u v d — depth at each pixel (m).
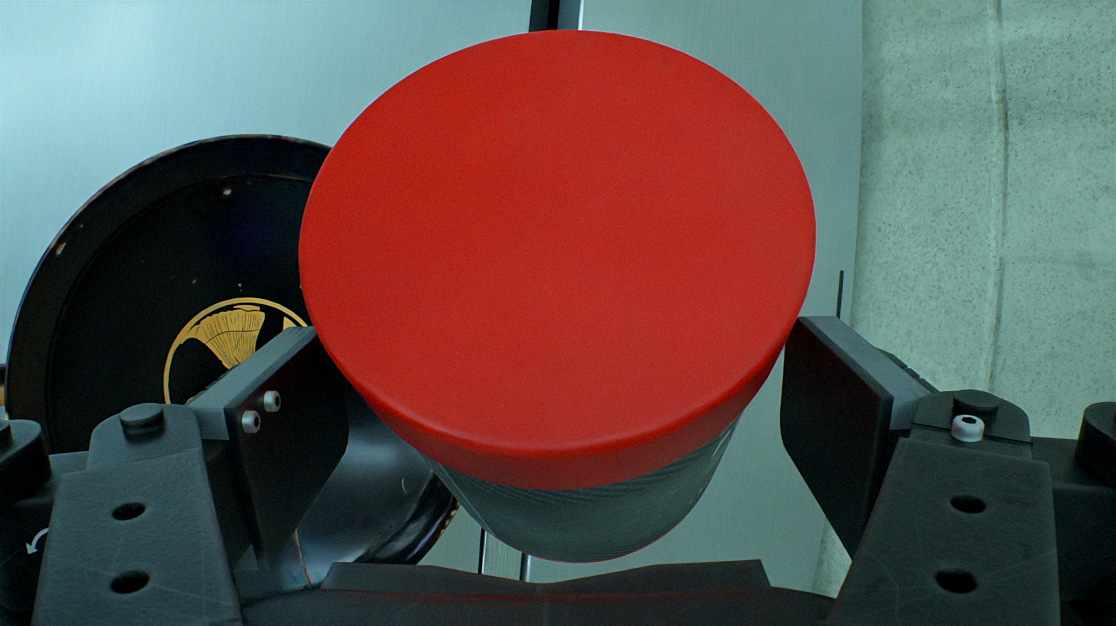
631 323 0.090
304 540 0.243
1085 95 0.437
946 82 0.539
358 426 0.263
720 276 0.092
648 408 0.085
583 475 0.091
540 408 0.086
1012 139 0.491
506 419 0.085
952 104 0.535
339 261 0.098
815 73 0.482
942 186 0.544
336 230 0.101
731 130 0.104
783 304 0.090
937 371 0.541
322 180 0.106
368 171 0.106
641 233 0.096
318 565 0.240
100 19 0.224
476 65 0.115
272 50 0.267
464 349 0.090
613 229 0.097
